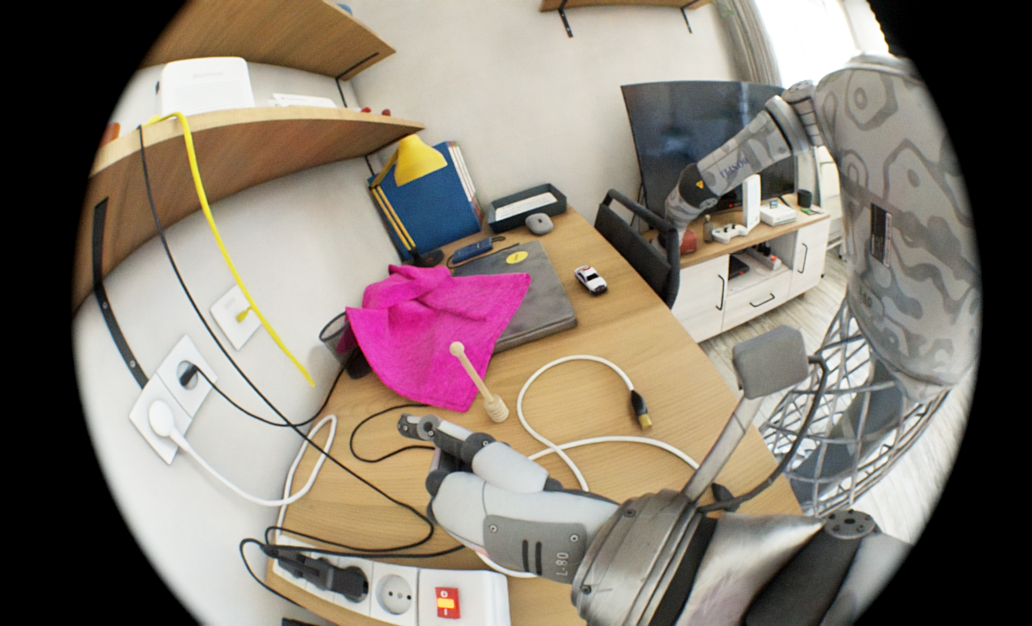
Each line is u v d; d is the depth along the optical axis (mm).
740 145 264
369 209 802
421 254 932
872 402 181
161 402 101
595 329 369
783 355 62
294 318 421
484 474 105
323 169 580
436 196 835
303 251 480
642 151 819
